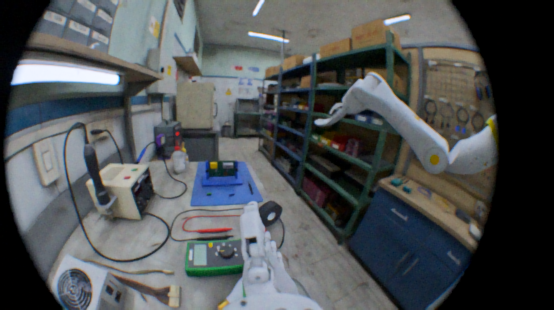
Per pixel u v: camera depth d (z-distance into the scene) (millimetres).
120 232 298
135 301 139
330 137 1615
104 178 337
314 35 3037
